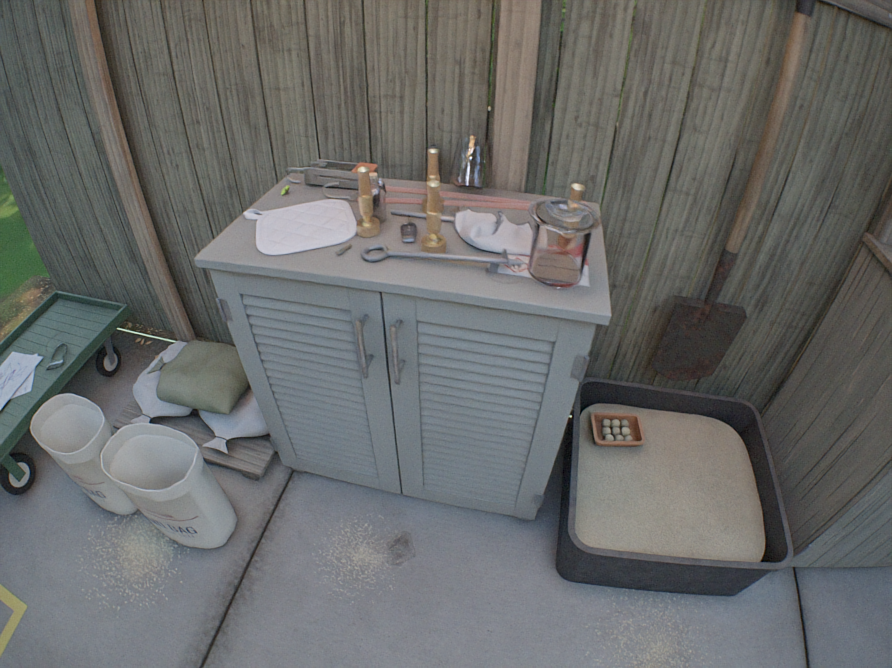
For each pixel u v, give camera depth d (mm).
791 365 1235
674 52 820
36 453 1323
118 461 1039
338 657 964
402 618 1048
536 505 1144
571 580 1106
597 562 1001
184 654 923
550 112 971
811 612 969
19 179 1436
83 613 949
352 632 1014
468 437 1022
